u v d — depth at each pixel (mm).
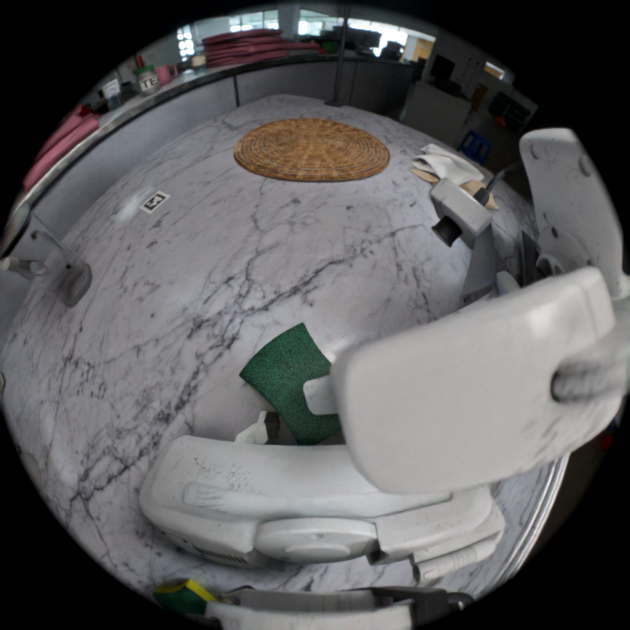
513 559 130
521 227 413
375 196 371
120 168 421
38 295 260
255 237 319
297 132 443
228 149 418
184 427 223
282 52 540
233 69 453
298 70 689
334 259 313
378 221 347
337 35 2995
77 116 186
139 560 132
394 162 430
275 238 320
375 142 448
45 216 263
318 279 300
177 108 437
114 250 305
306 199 355
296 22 3149
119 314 264
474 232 88
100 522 143
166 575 132
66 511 128
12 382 181
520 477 206
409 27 3149
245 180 370
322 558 70
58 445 173
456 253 339
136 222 329
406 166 429
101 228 325
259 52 475
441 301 302
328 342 271
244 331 269
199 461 107
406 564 167
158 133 454
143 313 268
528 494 191
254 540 64
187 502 80
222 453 116
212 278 292
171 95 372
